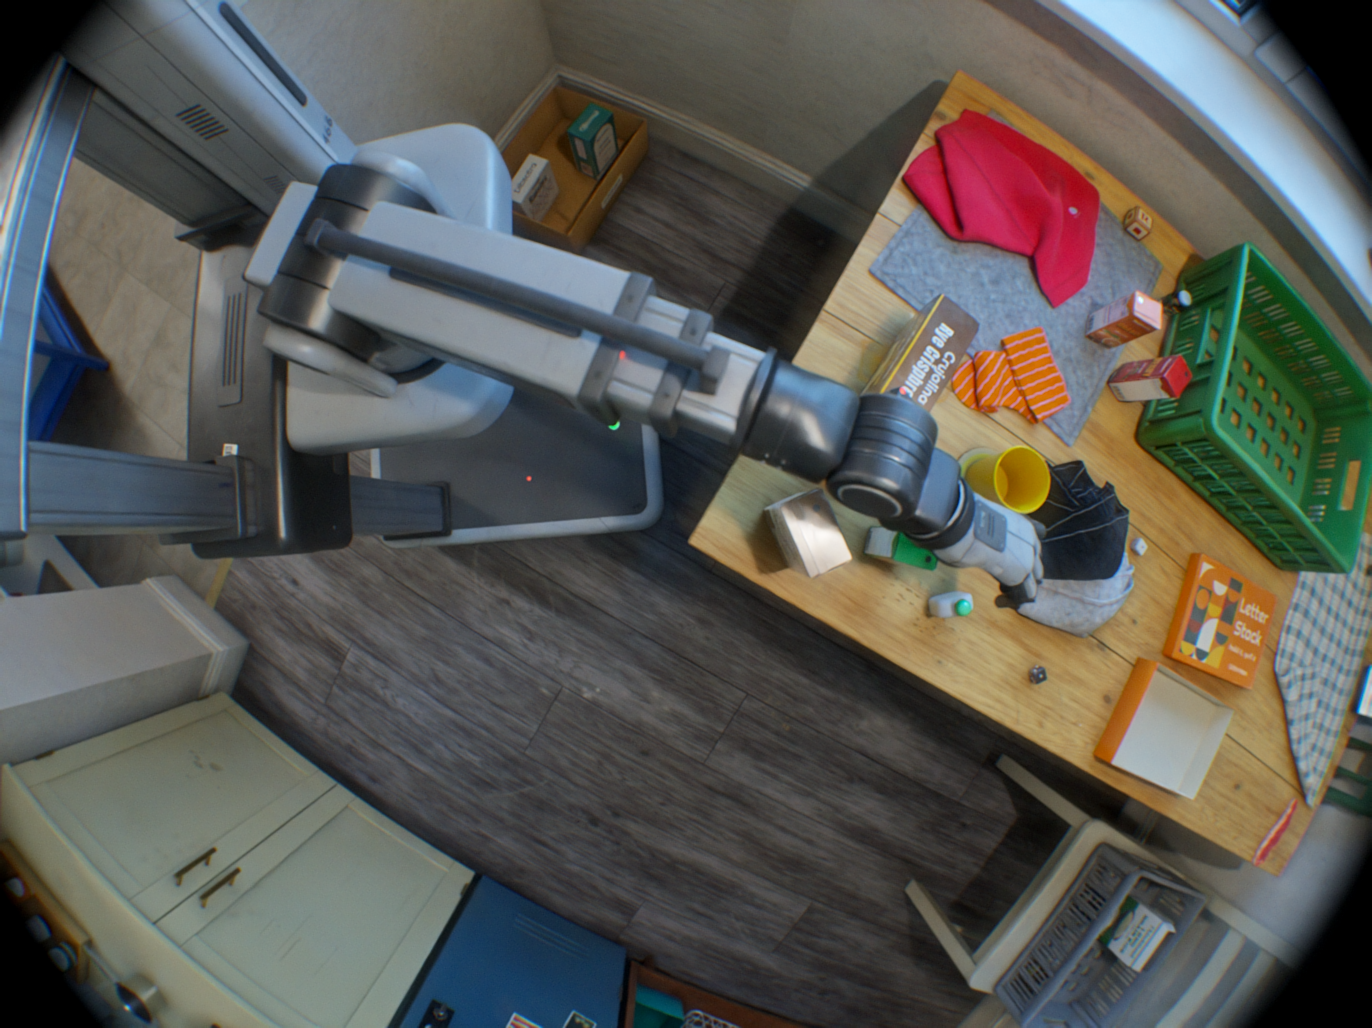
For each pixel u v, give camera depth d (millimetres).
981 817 1497
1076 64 658
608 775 1501
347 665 1506
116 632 1118
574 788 1500
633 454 1251
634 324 415
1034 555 545
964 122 771
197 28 304
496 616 1508
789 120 1206
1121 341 728
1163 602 769
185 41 303
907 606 769
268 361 619
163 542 580
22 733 723
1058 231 732
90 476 373
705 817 1499
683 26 1054
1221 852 1067
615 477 1251
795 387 450
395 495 1014
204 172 499
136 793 899
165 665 1168
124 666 1047
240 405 618
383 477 1251
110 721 1008
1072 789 1498
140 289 1525
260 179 525
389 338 516
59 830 654
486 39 1089
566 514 1249
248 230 622
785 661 1505
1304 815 760
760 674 1505
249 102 408
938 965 1489
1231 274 628
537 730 1504
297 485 643
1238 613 744
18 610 881
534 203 1426
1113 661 768
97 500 380
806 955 1491
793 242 1522
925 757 1501
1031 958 1028
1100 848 1022
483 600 1508
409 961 994
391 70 919
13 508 284
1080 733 766
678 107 1361
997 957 1040
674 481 1513
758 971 1490
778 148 1331
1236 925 826
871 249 777
